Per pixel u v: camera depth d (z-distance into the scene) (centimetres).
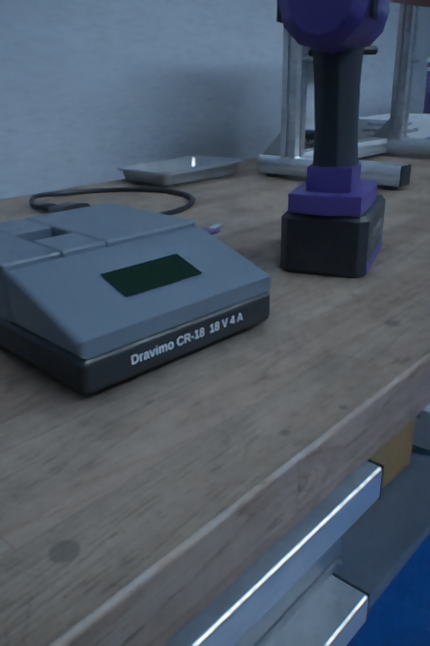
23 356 34.6
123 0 99.8
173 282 35.6
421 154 120.9
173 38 109.6
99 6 96.7
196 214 74.3
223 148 126.9
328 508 33.8
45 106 94.0
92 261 35.7
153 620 21.1
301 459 26.6
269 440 27.6
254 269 39.1
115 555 21.1
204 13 113.7
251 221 70.1
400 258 54.8
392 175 86.9
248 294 37.8
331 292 46.5
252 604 28.6
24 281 32.6
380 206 53.2
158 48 107.7
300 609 40.4
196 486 24.6
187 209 77.3
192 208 77.9
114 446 27.4
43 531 22.3
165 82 110.8
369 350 36.5
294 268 50.9
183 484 24.7
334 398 31.1
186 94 115.4
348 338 38.2
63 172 99.3
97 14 96.8
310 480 27.8
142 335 32.2
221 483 24.7
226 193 87.7
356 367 34.4
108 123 103.6
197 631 26.4
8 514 23.2
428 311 42.4
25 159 93.7
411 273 50.6
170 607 21.7
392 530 123.8
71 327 30.3
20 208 79.9
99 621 18.9
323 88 45.5
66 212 46.2
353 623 40.4
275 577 29.8
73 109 97.8
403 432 136.3
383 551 118.4
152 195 87.2
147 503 23.6
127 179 98.4
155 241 39.3
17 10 87.0
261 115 133.5
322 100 46.1
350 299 44.9
